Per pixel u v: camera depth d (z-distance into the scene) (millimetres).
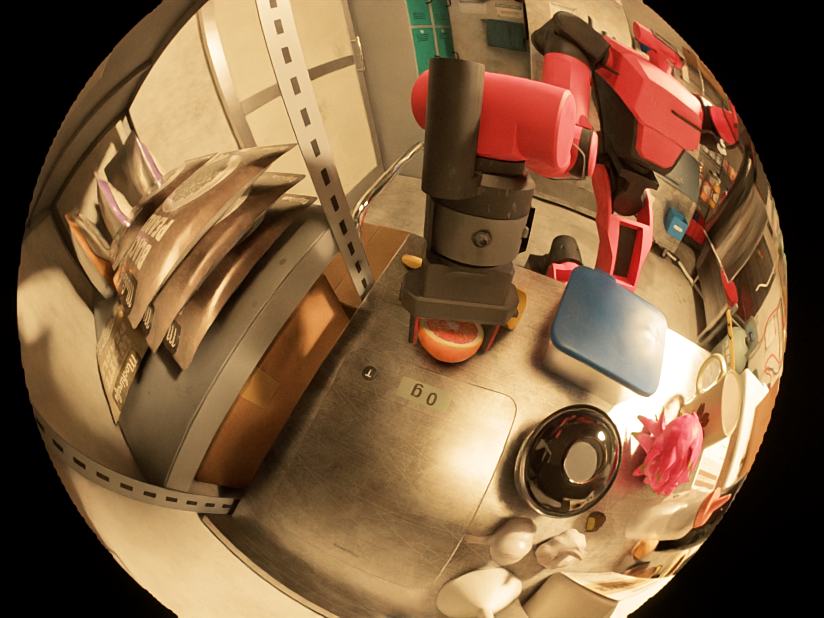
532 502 190
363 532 227
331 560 219
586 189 1444
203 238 236
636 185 450
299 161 1341
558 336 256
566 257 1029
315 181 272
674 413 234
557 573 156
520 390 317
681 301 1153
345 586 193
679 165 810
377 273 954
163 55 318
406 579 186
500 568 189
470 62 112
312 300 411
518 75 1499
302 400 345
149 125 520
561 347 252
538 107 127
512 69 1477
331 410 313
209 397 227
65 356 138
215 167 245
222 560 147
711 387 165
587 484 172
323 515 241
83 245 228
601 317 258
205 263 230
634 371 217
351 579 201
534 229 1609
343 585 194
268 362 360
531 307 376
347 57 1196
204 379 233
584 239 1523
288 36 143
